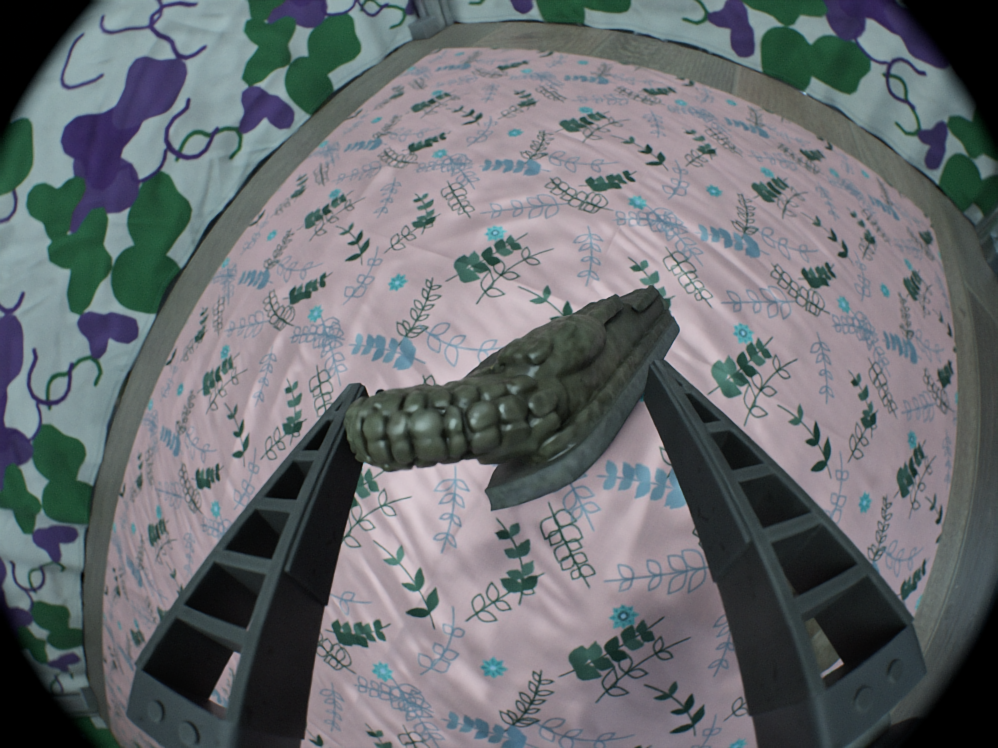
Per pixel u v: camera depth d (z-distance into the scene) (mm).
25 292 135
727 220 226
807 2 146
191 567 213
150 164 243
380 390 81
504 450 76
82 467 255
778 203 224
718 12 252
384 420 71
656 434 192
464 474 204
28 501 154
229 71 255
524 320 228
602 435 84
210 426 252
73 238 183
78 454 245
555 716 146
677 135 263
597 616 165
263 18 236
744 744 107
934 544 107
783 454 171
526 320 228
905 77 117
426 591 185
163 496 241
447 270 251
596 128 279
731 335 200
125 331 293
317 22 310
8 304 114
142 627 199
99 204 199
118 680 171
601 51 338
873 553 130
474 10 414
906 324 168
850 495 150
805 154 237
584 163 265
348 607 188
